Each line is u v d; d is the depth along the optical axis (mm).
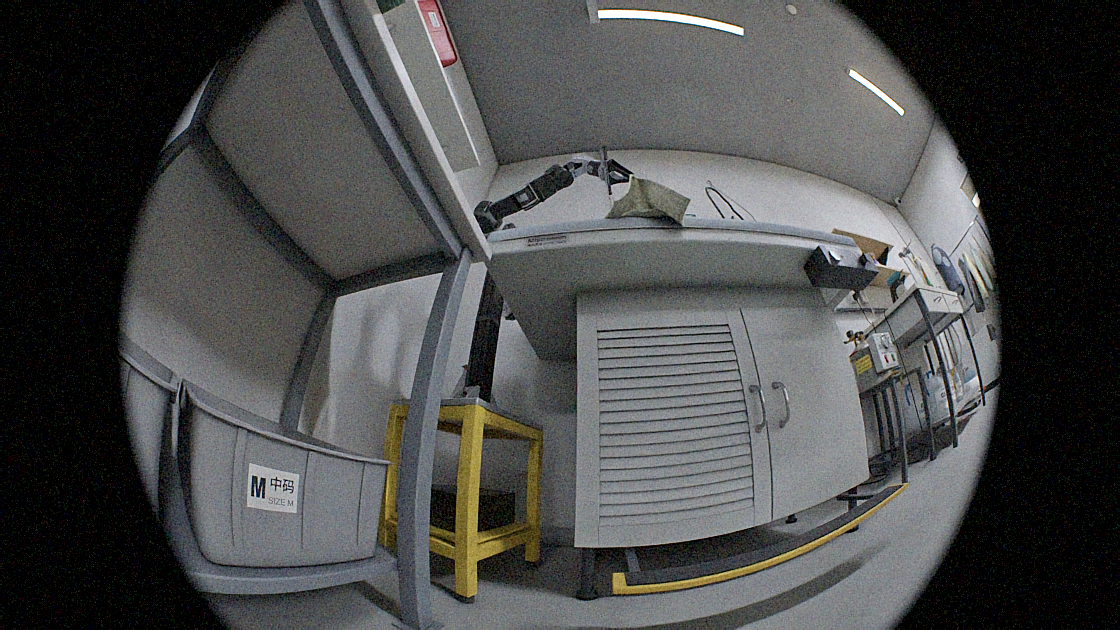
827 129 1174
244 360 360
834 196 1531
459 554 412
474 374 786
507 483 1033
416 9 265
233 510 79
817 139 1341
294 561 127
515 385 1230
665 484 497
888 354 590
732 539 675
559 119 1851
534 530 681
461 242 544
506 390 1226
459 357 1348
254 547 84
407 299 1132
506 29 1044
